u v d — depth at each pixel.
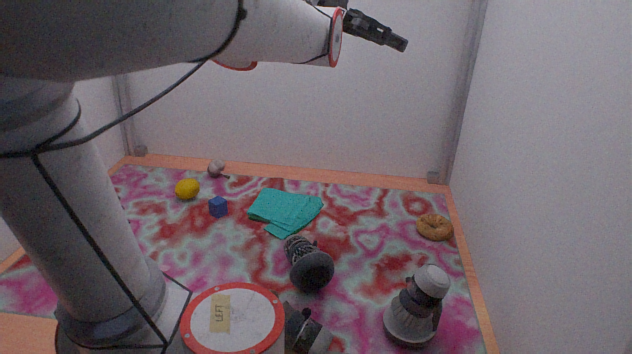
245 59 0.392
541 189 0.645
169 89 0.481
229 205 1.121
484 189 0.920
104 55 0.242
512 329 0.705
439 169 1.263
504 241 0.776
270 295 0.533
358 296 0.854
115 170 1.260
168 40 0.254
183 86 1.248
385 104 1.201
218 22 0.278
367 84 1.182
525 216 0.694
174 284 0.863
